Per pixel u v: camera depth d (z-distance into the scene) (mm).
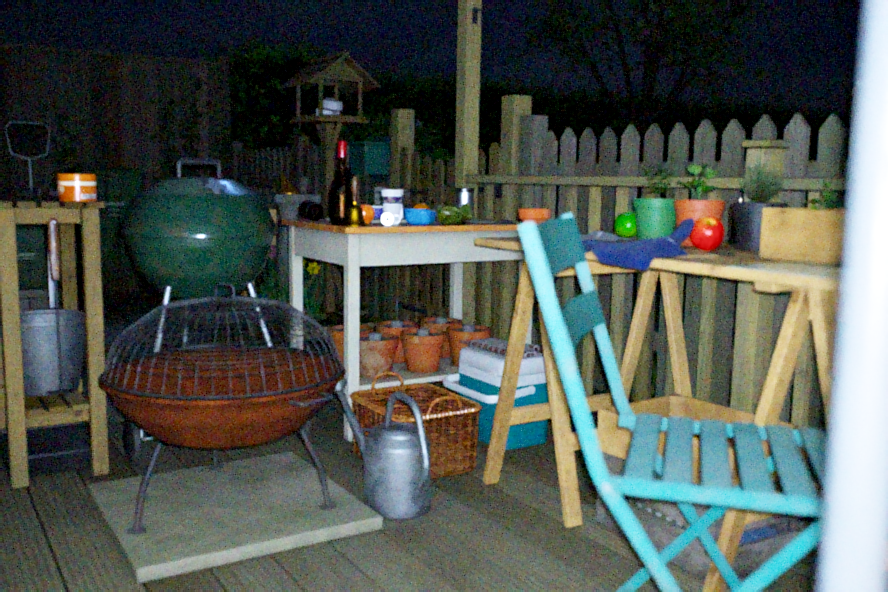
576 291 3548
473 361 2920
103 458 2530
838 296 1582
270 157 6394
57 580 1876
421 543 2097
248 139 7249
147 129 6767
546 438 2916
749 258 1864
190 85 6892
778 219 1793
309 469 2509
